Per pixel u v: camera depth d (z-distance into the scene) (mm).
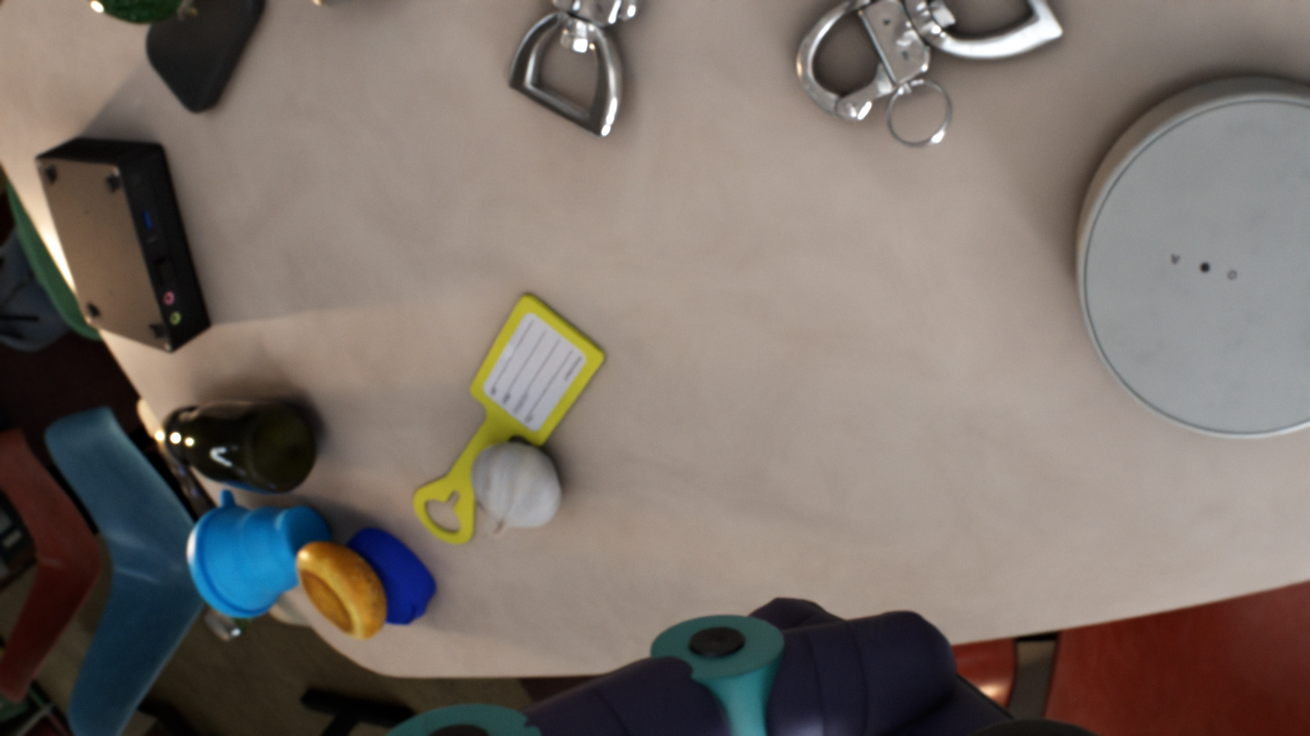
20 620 1797
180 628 1432
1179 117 240
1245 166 236
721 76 332
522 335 439
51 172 505
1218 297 259
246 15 400
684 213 369
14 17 506
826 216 342
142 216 492
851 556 424
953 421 363
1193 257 257
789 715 80
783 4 307
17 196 1570
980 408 354
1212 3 240
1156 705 567
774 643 84
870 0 283
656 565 487
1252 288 252
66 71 506
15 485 1832
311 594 572
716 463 431
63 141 545
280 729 3066
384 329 486
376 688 2437
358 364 512
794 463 410
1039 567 379
